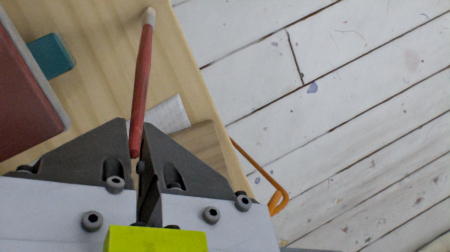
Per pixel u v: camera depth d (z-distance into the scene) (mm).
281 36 1199
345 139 1373
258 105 1240
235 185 402
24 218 106
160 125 360
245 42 1171
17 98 203
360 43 1285
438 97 1441
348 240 1507
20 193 110
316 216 1429
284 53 1217
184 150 171
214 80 1176
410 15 1310
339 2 1223
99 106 341
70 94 331
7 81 200
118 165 143
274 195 301
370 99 1357
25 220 105
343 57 1281
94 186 121
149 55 241
